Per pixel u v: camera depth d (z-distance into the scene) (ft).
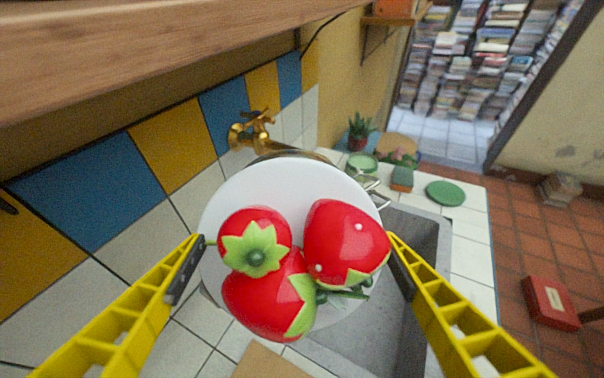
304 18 0.615
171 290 0.251
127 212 0.993
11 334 0.769
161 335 1.380
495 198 6.228
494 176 6.849
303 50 1.885
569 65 4.796
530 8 7.490
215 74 1.213
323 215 0.286
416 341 1.469
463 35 8.444
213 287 0.389
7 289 0.727
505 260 4.893
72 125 0.765
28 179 0.693
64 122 0.745
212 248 0.373
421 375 1.234
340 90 3.099
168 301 0.246
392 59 6.115
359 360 1.703
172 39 0.330
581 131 5.356
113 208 0.937
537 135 5.779
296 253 0.313
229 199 0.358
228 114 1.350
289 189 0.358
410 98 10.014
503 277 4.624
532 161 6.181
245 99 1.441
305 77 2.056
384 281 2.136
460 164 7.371
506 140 6.123
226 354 1.299
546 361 3.617
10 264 0.715
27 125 0.676
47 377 0.180
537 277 4.310
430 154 7.825
